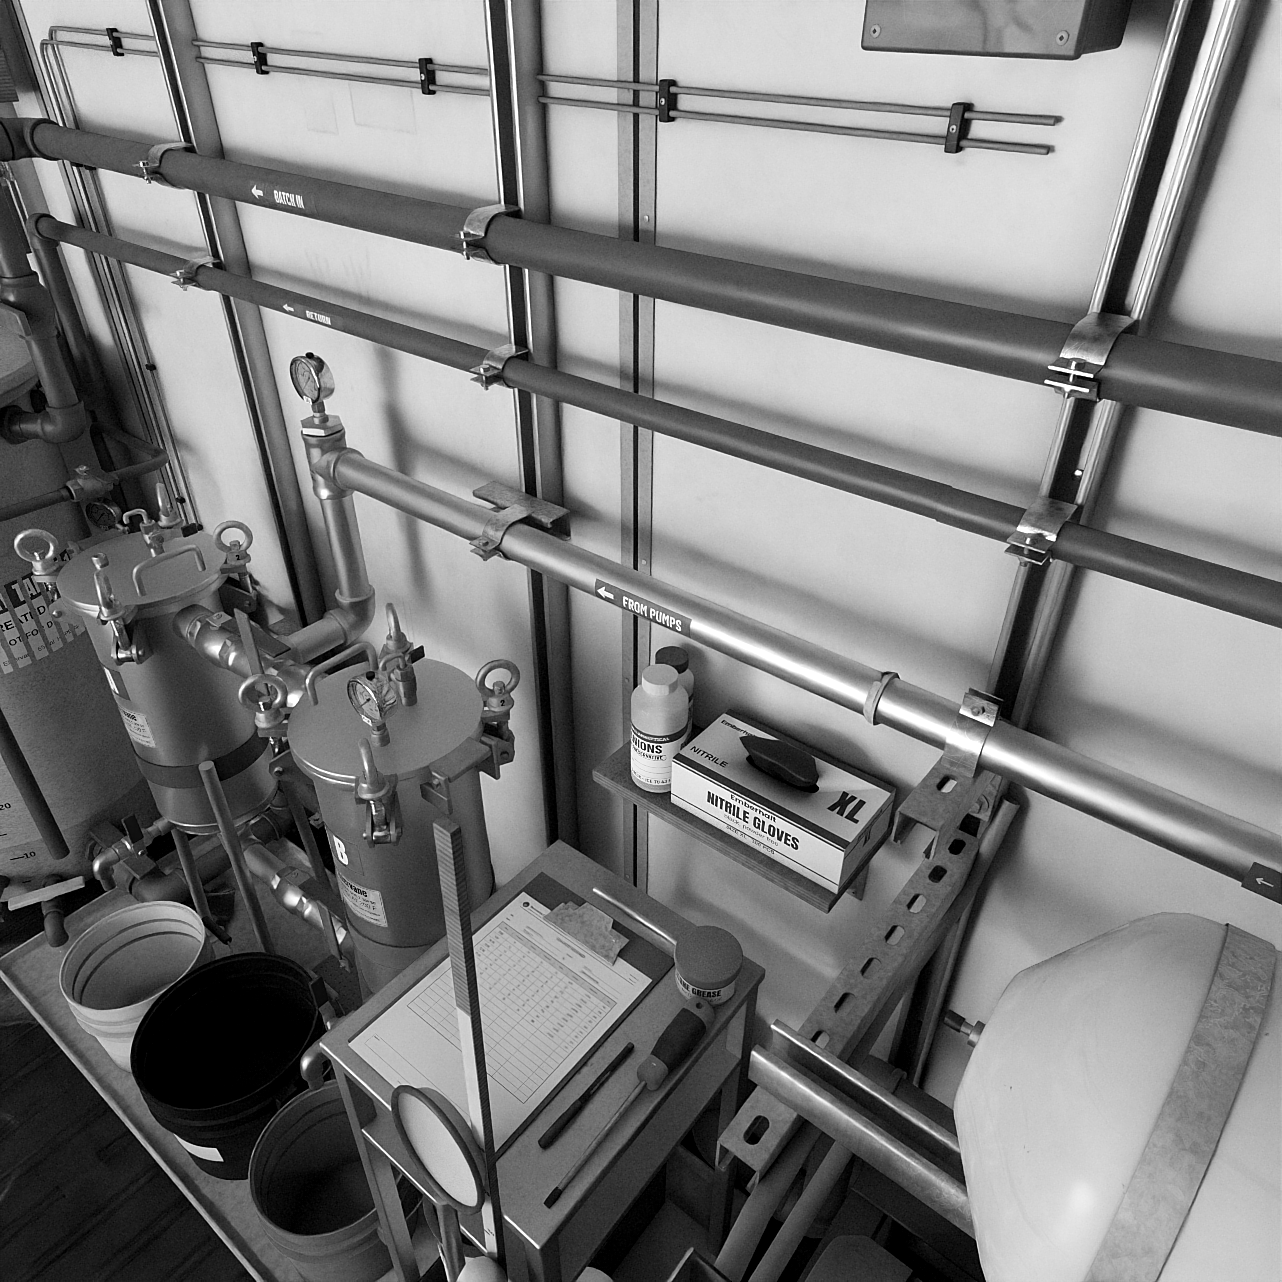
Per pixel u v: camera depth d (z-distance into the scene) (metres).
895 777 1.167
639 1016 1.121
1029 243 0.807
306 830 2.075
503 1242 0.973
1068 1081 0.529
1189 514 0.824
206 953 1.901
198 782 1.710
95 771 2.187
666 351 1.093
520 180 1.061
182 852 1.998
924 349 0.803
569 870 1.301
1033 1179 0.524
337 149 1.284
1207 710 0.891
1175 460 0.812
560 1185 0.959
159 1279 1.619
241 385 1.637
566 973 1.163
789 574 1.127
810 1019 0.888
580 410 1.220
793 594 1.137
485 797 1.846
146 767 1.704
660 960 1.181
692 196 0.984
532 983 1.152
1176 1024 0.518
